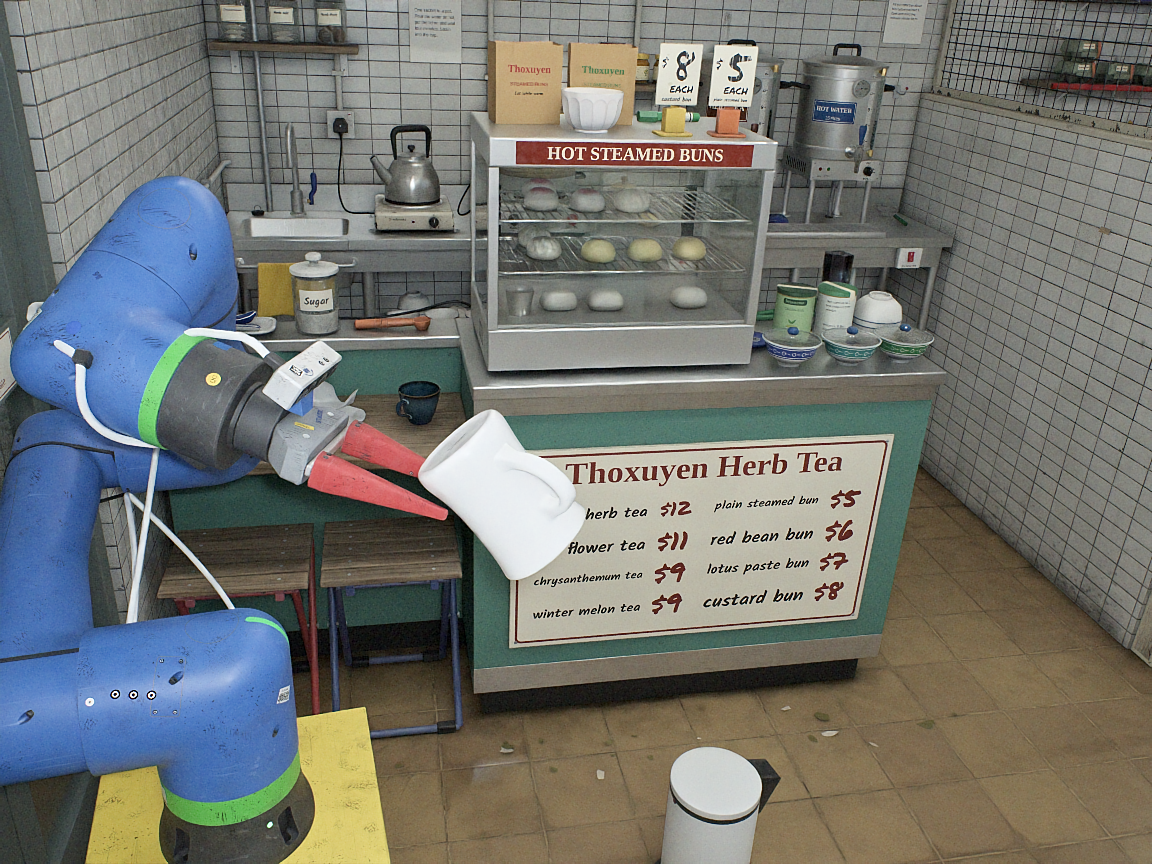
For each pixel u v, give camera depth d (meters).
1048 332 2.939
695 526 2.159
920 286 3.628
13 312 1.505
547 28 3.232
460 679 2.284
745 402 2.054
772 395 2.060
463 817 2.039
